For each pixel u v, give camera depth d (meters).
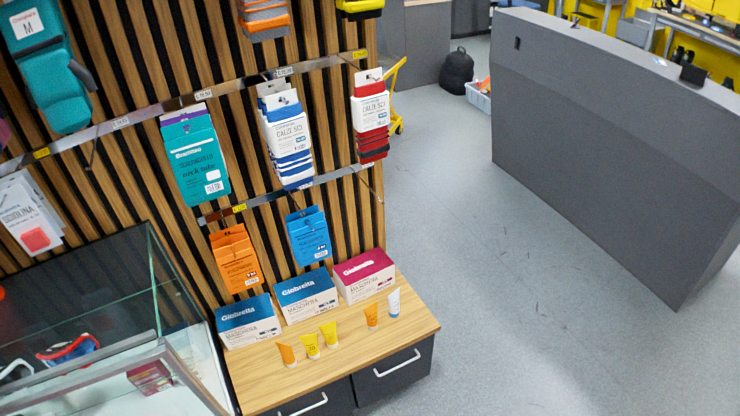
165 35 0.785
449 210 2.489
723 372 1.514
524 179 2.596
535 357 1.716
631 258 1.969
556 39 1.774
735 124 1.146
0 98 0.680
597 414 1.480
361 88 0.901
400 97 3.717
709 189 1.337
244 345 1.326
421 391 1.641
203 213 1.111
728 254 1.779
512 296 1.979
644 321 1.788
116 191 0.942
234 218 1.173
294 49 0.951
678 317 1.778
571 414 1.497
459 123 3.298
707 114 1.238
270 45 0.917
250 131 1.056
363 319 1.393
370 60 1.067
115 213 0.995
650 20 3.994
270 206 1.237
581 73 1.727
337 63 1.016
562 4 4.683
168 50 0.808
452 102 3.599
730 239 1.474
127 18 0.738
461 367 1.712
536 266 2.114
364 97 0.914
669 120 1.403
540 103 2.075
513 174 2.690
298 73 0.984
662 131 1.452
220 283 1.297
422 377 1.584
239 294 1.368
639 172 1.662
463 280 2.077
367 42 1.029
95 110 0.800
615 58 1.525
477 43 4.901
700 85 1.283
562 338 1.774
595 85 1.682
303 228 1.089
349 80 1.083
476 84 3.531
